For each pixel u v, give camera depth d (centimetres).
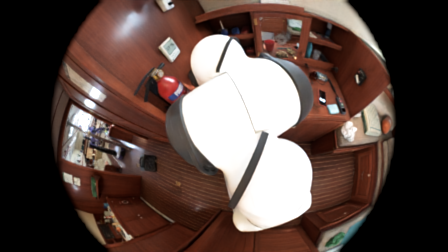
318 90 52.0
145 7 14.5
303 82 8.9
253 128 10.4
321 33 40.7
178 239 67.0
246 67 11.2
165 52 31.4
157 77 25.5
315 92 53.1
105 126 167.5
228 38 12.5
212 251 32.4
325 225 28.4
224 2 41.4
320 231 26.2
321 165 89.0
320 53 57.3
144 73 26.2
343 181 62.0
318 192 75.9
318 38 37.8
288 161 7.0
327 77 51.8
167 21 27.8
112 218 45.8
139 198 140.4
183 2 30.6
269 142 9.1
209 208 111.3
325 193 70.2
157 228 76.0
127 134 202.8
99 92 19.2
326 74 53.9
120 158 197.4
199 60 13.2
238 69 11.6
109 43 10.5
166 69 35.7
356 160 57.6
